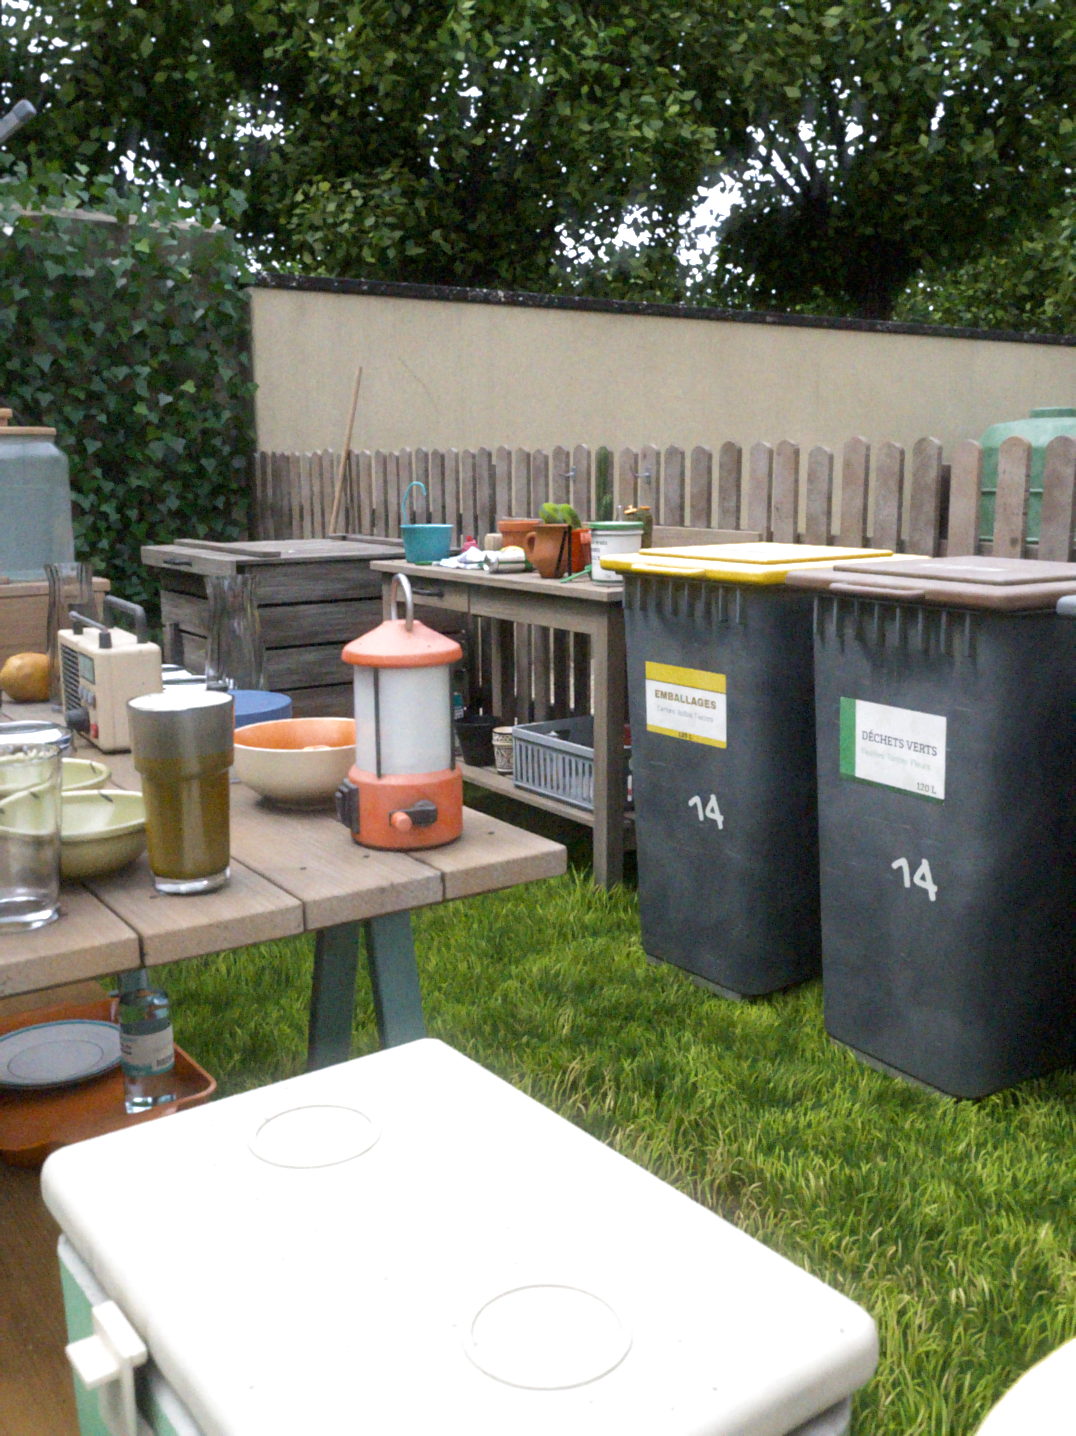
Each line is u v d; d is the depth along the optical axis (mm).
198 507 6098
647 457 3876
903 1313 1775
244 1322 647
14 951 953
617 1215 737
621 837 3310
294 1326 644
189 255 5990
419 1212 741
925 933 2307
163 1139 822
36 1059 1815
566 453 4207
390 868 1142
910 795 2288
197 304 5888
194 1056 2490
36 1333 1265
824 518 3337
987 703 2133
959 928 2241
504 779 3759
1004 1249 1896
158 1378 677
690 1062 2437
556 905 3307
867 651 2324
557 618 3358
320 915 1071
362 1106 863
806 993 2760
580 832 3951
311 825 1278
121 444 5959
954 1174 2119
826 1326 643
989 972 2248
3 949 957
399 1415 583
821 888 2521
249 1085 2358
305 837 1237
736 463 3574
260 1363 618
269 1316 651
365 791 1186
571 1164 791
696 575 2592
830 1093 2361
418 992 1362
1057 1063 2411
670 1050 2505
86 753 1599
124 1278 695
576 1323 645
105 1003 1956
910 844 2306
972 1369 1621
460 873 1143
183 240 5961
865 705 2346
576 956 2956
